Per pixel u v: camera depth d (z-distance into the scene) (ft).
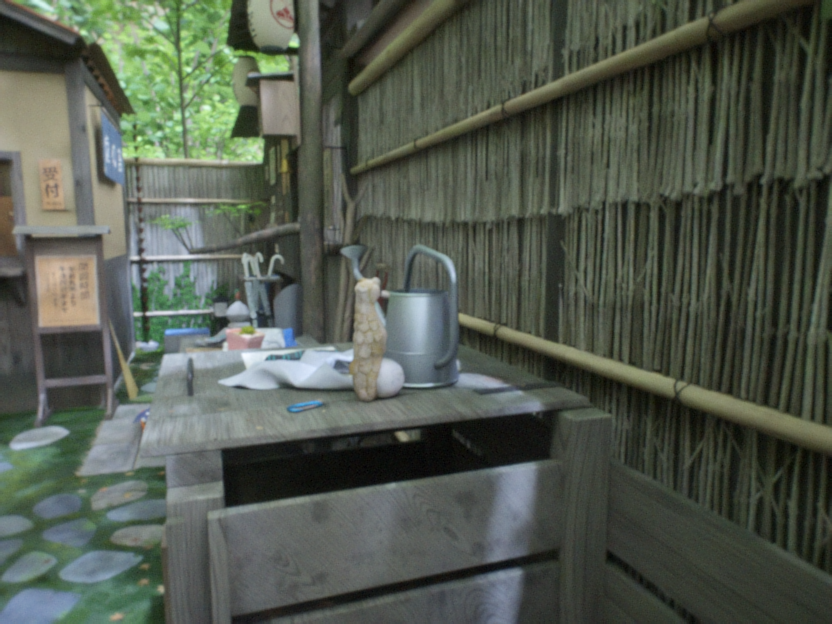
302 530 2.718
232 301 19.585
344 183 7.906
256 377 3.429
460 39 5.552
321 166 8.303
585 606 3.223
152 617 5.654
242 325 7.241
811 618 2.130
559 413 3.181
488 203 5.092
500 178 4.863
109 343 11.811
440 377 3.404
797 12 2.479
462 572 4.249
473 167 5.323
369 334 3.057
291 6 8.641
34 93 11.489
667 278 3.227
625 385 3.579
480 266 5.334
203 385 3.494
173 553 2.382
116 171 15.007
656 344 3.310
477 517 3.021
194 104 36.433
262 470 4.726
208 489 2.532
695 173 2.961
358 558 2.830
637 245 3.451
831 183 2.356
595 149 3.697
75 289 11.443
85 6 43.500
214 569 2.446
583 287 3.921
